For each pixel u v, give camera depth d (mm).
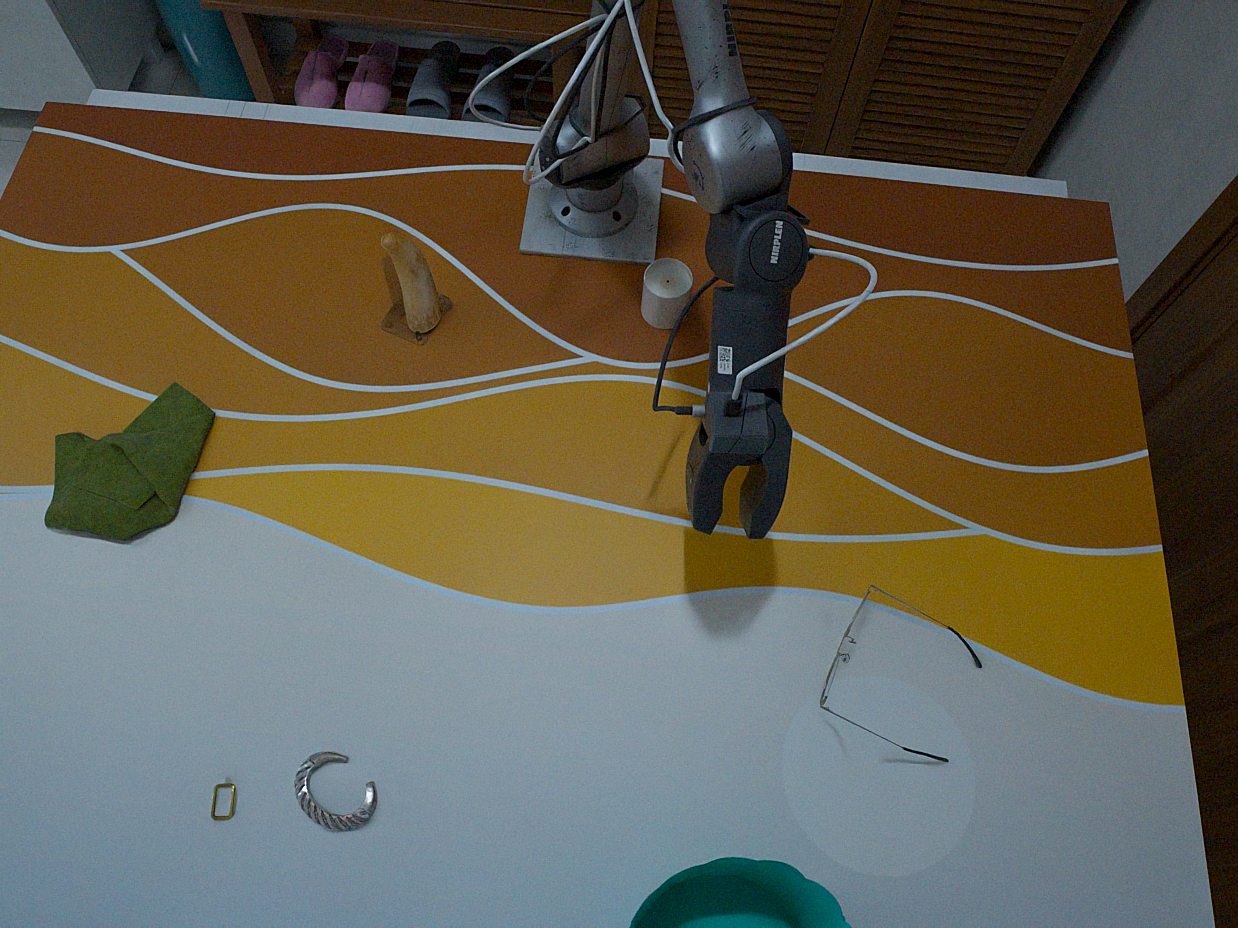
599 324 1095
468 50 2320
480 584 963
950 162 2058
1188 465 1426
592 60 771
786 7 1757
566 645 940
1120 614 973
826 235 1160
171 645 926
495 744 899
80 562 957
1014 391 1078
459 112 2333
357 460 1014
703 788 889
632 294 1114
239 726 897
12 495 984
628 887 851
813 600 968
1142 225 1634
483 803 877
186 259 1113
